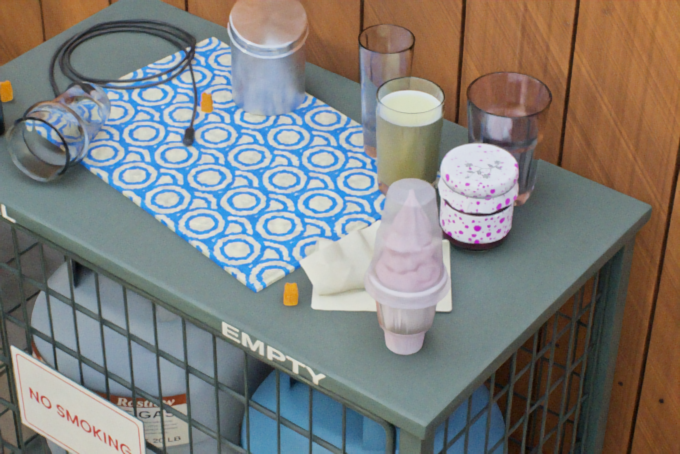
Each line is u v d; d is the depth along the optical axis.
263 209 1.676
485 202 1.583
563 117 1.822
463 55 1.866
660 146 1.753
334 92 1.864
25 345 2.439
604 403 1.853
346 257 1.572
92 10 2.250
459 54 1.871
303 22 1.766
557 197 1.707
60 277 1.977
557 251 1.634
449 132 1.801
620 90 1.749
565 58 1.775
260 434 1.793
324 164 1.742
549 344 1.685
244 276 1.589
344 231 1.649
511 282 1.593
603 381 1.825
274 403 1.803
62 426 1.827
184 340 1.615
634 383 1.952
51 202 1.689
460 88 1.906
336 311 1.555
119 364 1.879
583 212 1.686
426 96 1.671
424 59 1.906
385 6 1.903
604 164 1.814
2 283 2.555
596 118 1.789
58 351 1.911
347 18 1.951
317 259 1.558
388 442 1.488
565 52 1.771
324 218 1.666
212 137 1.780
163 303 1.608
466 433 1.582
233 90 1.824
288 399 1.788
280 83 1.790
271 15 1.770
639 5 1.680
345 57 1.986
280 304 1.562
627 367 1.946
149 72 1.885
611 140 1.791
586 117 1.797
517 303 1.568
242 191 1.701
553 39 1.773
